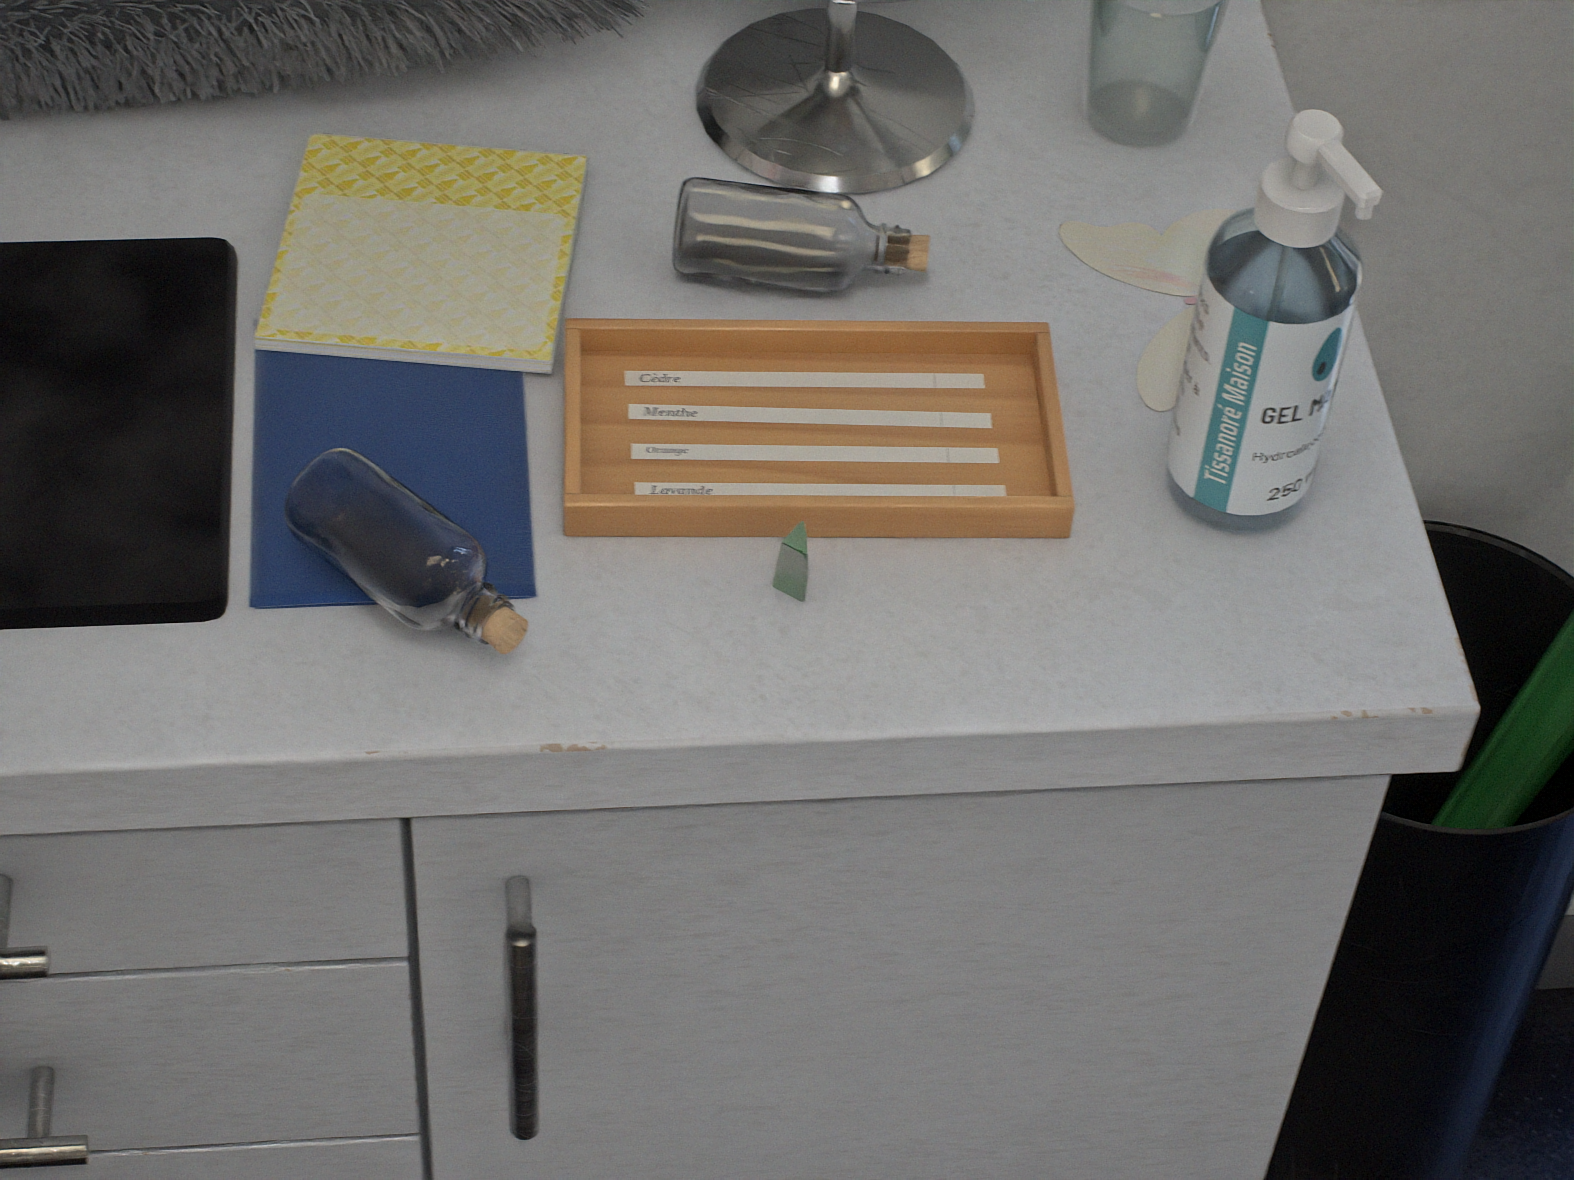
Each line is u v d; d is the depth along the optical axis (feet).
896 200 4.297
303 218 4.169
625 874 4.001
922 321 4.056
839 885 4.063
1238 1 4.630
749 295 4.156
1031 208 4.301
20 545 3.765
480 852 3.937
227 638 3.717
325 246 4.134
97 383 3.951
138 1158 4.386
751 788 3.726
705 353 4.054
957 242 4.247
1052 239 4.262
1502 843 5.218
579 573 3.815
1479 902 5.340
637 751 3.653
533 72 4.435
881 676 3.733
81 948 4.006
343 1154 4.430
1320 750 3.779
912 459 3.948
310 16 4.206
